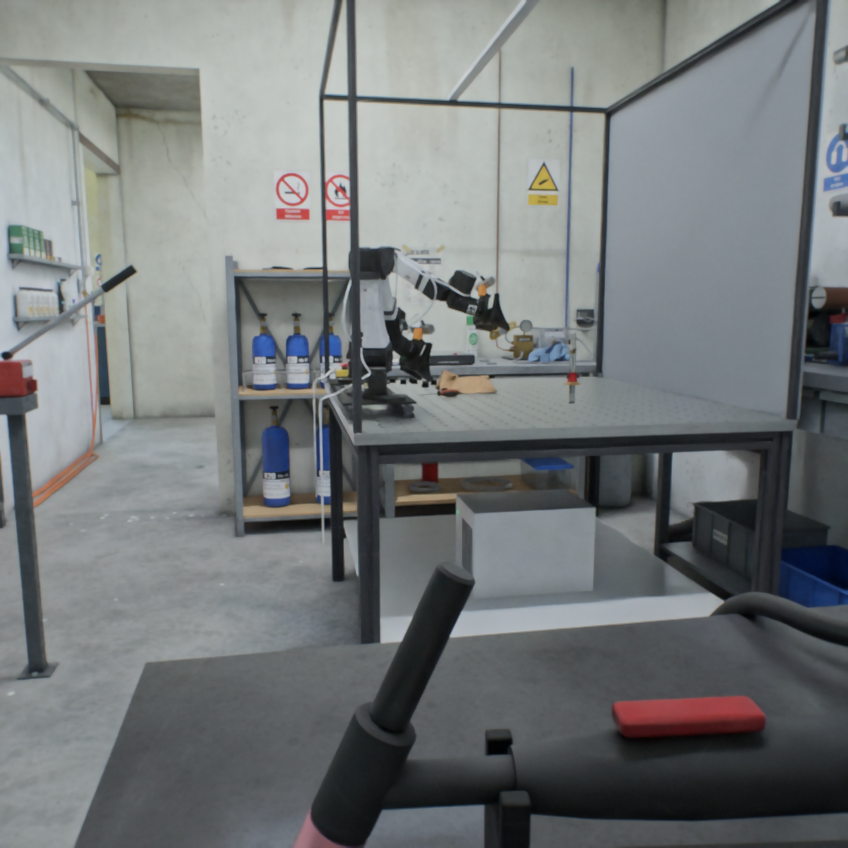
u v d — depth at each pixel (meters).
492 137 3.912
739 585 2.498
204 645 2.423
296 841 0.217
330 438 2.892
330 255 3.854
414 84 3.801
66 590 2.897
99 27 3.507
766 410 2.041
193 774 0.309
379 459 1.746
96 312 8.744
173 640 2.460
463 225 3.954
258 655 0.415
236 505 3.546
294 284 3.843
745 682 0.384
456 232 3.953
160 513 3.982
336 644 2.429
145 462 5.299
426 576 2.370
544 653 0.417
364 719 0.209
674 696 0.370
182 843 0.269
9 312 4.121
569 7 3.883
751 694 0.372
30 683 2.179
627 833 0.274
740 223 2.131
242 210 3.743
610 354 3.007
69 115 5.428
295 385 3.631
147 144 7.070
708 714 0.214
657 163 2.588
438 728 0.343
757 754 0.212
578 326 4.153
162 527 3.728
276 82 3.682
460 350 4.053
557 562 2.213
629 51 3.974
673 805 0.209
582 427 1.814
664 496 2.918
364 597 1.790
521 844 0.202
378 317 2.007
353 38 1.587
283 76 3.684
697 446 1.890
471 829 0.276
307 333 3.892
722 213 2.216
